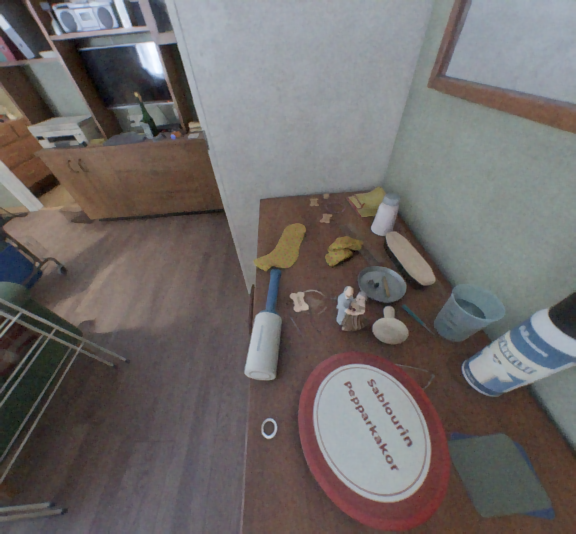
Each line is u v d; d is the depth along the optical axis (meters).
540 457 0.286
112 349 1.349
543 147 0.310
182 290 1.638
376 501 0.221
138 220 2.353
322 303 0.471
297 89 0.592
